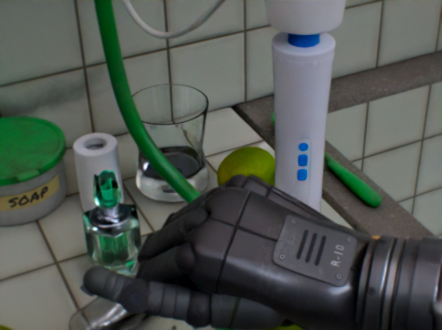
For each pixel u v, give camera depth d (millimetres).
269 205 425
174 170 761
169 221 459
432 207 1180
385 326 396
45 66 841
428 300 382
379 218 786
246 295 402
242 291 401
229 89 966
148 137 753
